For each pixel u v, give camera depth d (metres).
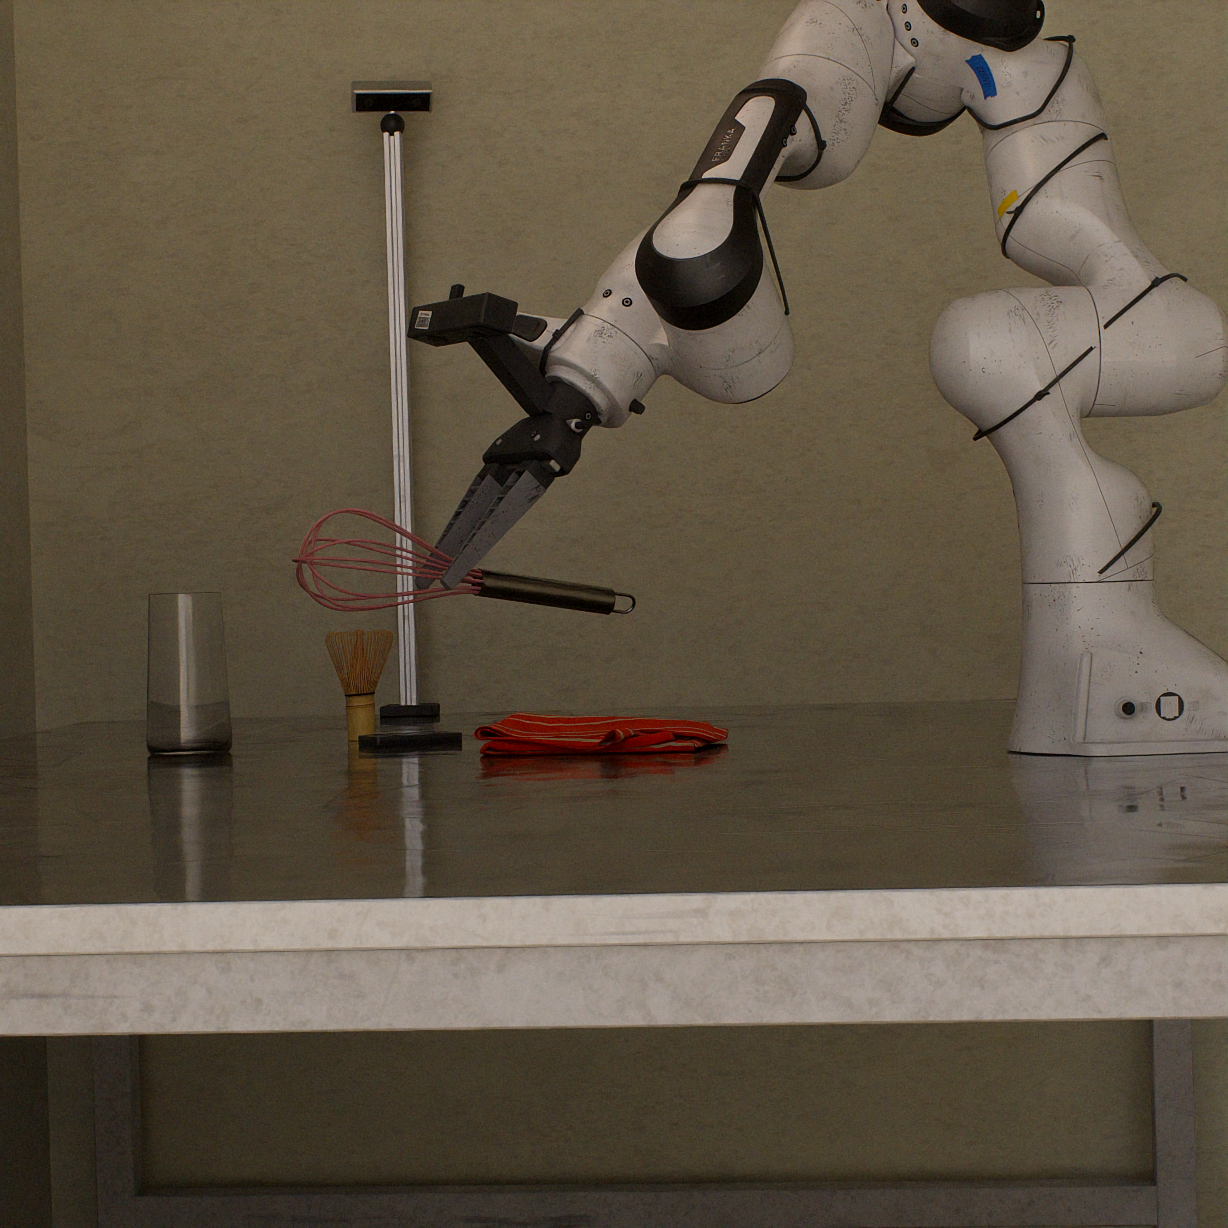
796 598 3.476
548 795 2.217
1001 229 2.583
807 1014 1.564
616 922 1.561
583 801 2.154
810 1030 3.486
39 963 1.599
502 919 1.566
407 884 1.634
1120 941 1.549
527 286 3.495
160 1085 3.554
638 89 3.479
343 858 1.788
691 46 3.473
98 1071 3.453
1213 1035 3.446
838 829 1.883
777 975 1.565
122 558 3.544
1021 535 2.538
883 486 3.465
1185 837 1.770
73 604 3.550
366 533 3.518
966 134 3.448
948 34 2.578
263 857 1.808
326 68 3.510
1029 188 2.557
